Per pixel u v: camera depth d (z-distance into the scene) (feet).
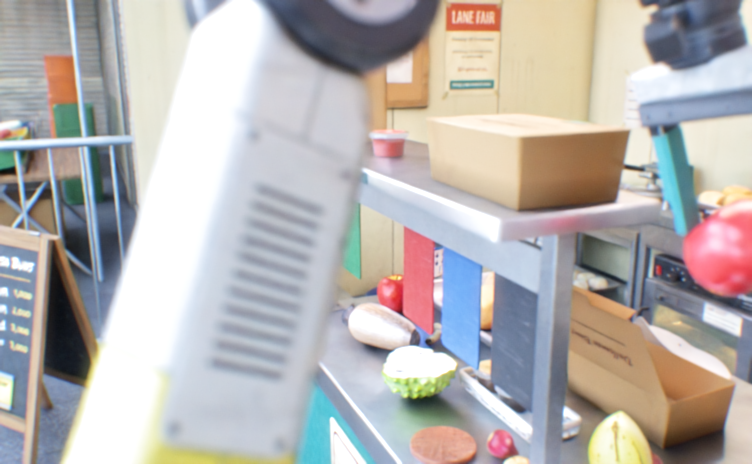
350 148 0.990
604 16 11.303
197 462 0.847
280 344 0.915
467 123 2.452
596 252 12.077
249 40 0.912
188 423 0.839
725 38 1.700
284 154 0.925
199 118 0.938
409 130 10.588
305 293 0.939
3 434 8.789
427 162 3.184
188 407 0.840
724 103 1.737
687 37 1.726
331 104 0.972
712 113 1.772
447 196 2.413
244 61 0.907
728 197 8.219
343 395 3.569
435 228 3.120
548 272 2.300
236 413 0.876
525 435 3.133
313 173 0.950
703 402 3.061
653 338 3.562
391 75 10.212
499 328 2.883
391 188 2.758
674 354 3.447
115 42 20.654
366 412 3.376
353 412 3.445
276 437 0.907
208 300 0.859
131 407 0.829
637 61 10.740
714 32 1.701
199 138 0.913
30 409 7.521
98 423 0.897
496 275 2.862
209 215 0.871
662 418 3.003
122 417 0.833
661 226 8.232
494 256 2.681
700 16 1.693
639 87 1.911
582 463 2.940
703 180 9.820
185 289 0.853
